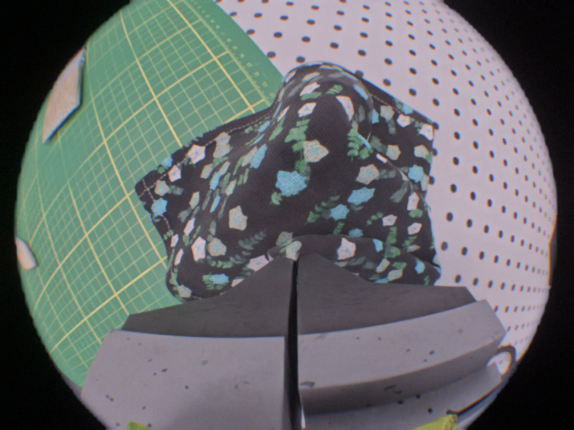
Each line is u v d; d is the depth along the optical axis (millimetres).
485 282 170
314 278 70
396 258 131
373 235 139
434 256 157
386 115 165
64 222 162
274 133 106
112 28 157
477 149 167
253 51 161
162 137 162
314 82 114
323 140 94
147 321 52
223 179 133
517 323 172
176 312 55
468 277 169
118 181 162
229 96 162
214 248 122
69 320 164
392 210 129
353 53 165
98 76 159
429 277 146
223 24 160
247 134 151
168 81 161
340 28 164
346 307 51
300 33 164
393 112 164
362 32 164
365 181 111
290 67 165
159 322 51
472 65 166
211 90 161
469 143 167
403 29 165
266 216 110
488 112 167
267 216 111
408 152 158
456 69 166
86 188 162
